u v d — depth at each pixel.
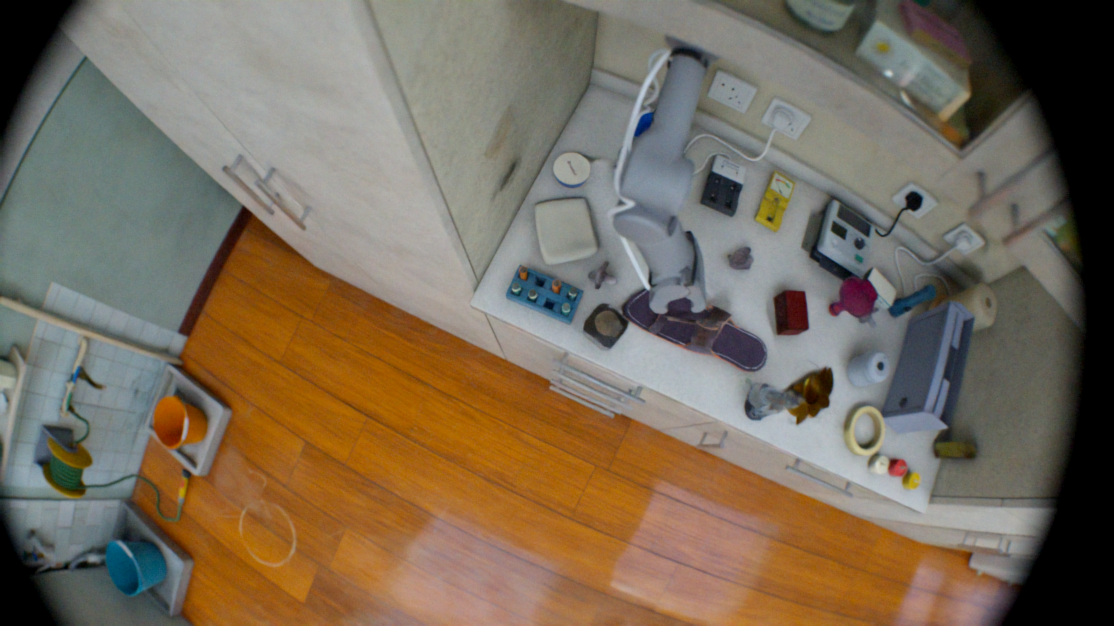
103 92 0.945
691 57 0.477
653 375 0.901
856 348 0.894
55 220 0.966
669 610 1.566
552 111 0.883
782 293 0.882
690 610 1.561
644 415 1.451
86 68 0.832
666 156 0.497
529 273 0.930
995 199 0.279
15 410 0.868
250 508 1.688
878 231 0.949
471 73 0.510
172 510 1.685
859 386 0.873
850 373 0.871
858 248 0.863
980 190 0.304
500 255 0.959
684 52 0.479
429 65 0.422
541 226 0.948
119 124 1.074
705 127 1.000
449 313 1.333
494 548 1.644
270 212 0.922
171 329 1.730
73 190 0.998
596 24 0.867
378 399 1.771
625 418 1.728
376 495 1.695
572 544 1.638
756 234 0.954
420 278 1.069
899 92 0.377
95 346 1.313
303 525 1.673
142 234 1.389
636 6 0.389
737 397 0.885
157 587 1.566
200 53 0.419
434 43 0.409
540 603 1.593
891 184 0.823
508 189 0.857
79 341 1.220
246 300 1.875
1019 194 0.285
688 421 1.211
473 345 1.802
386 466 1.717
